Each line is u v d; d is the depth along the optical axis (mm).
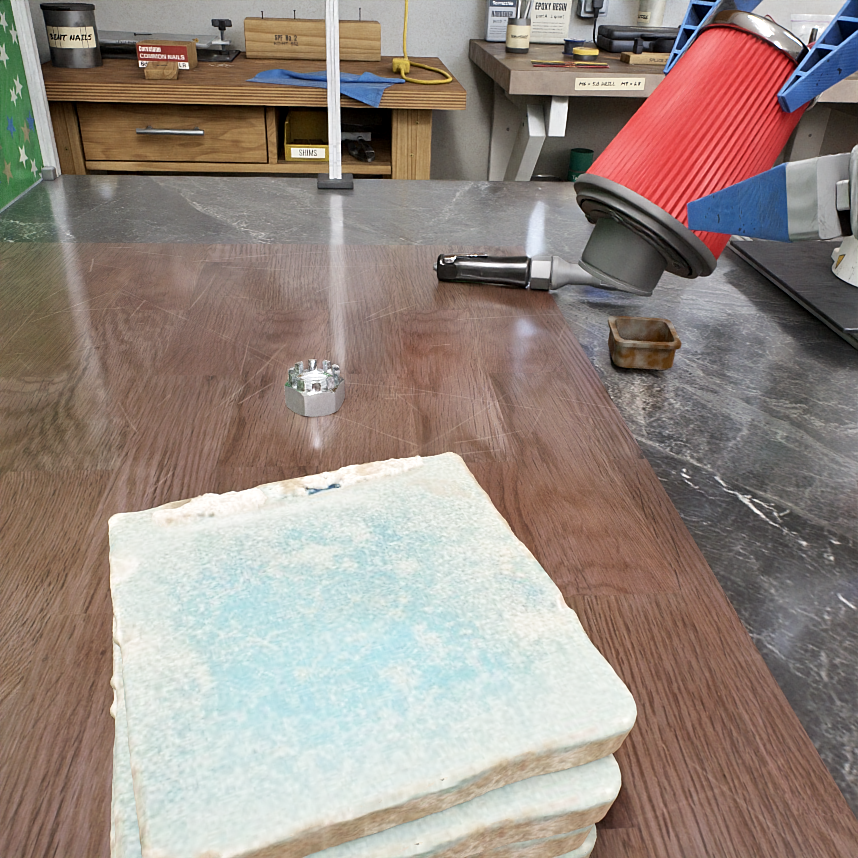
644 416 726
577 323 901
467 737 316
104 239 1087
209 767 298
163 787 291
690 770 408
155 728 310
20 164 1244
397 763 305
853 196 272
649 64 1849
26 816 374
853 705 452
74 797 383
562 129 1778
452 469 459
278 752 305
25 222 1137
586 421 708
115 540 393
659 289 1002
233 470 623
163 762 299
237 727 313
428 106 1728
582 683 342
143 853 272
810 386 789
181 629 350
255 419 690
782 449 686
